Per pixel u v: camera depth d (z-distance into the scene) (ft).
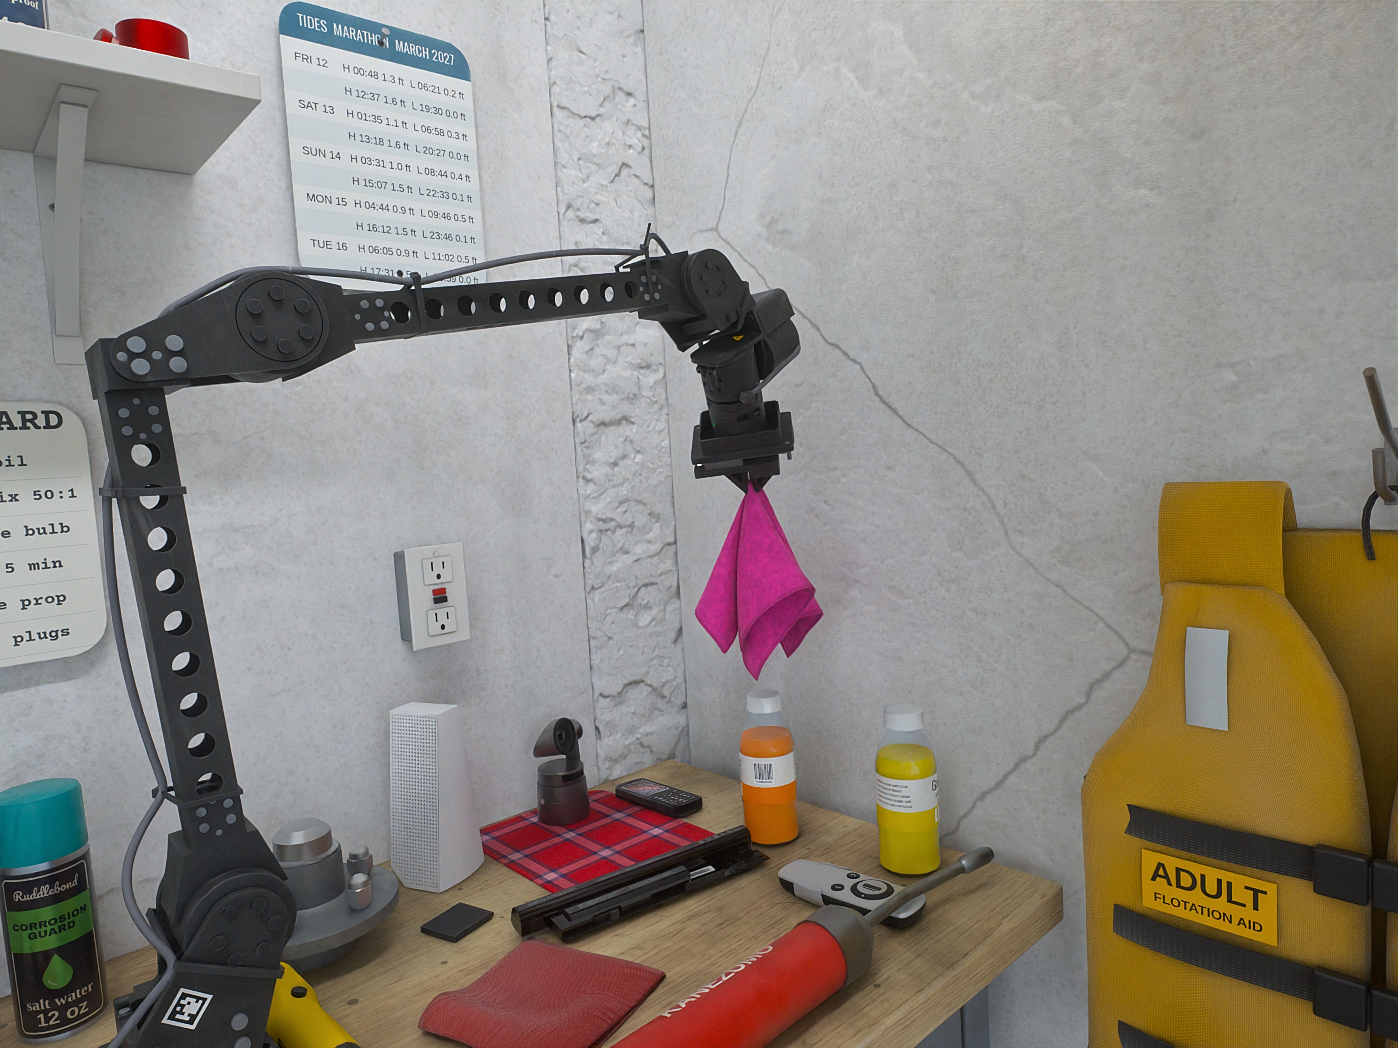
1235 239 2.443
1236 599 2.267
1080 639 2.881
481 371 3.599
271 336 1.878
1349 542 2.189
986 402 3.046
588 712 3.977
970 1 2.944
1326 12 2.239
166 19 2.823
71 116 2.266
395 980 2.543
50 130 2.408
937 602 3.266
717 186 3.886
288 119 3.036
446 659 3.512
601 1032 2.215
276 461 3.073
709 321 2.815
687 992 2.405
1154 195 2.586
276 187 3.059
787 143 3.576
